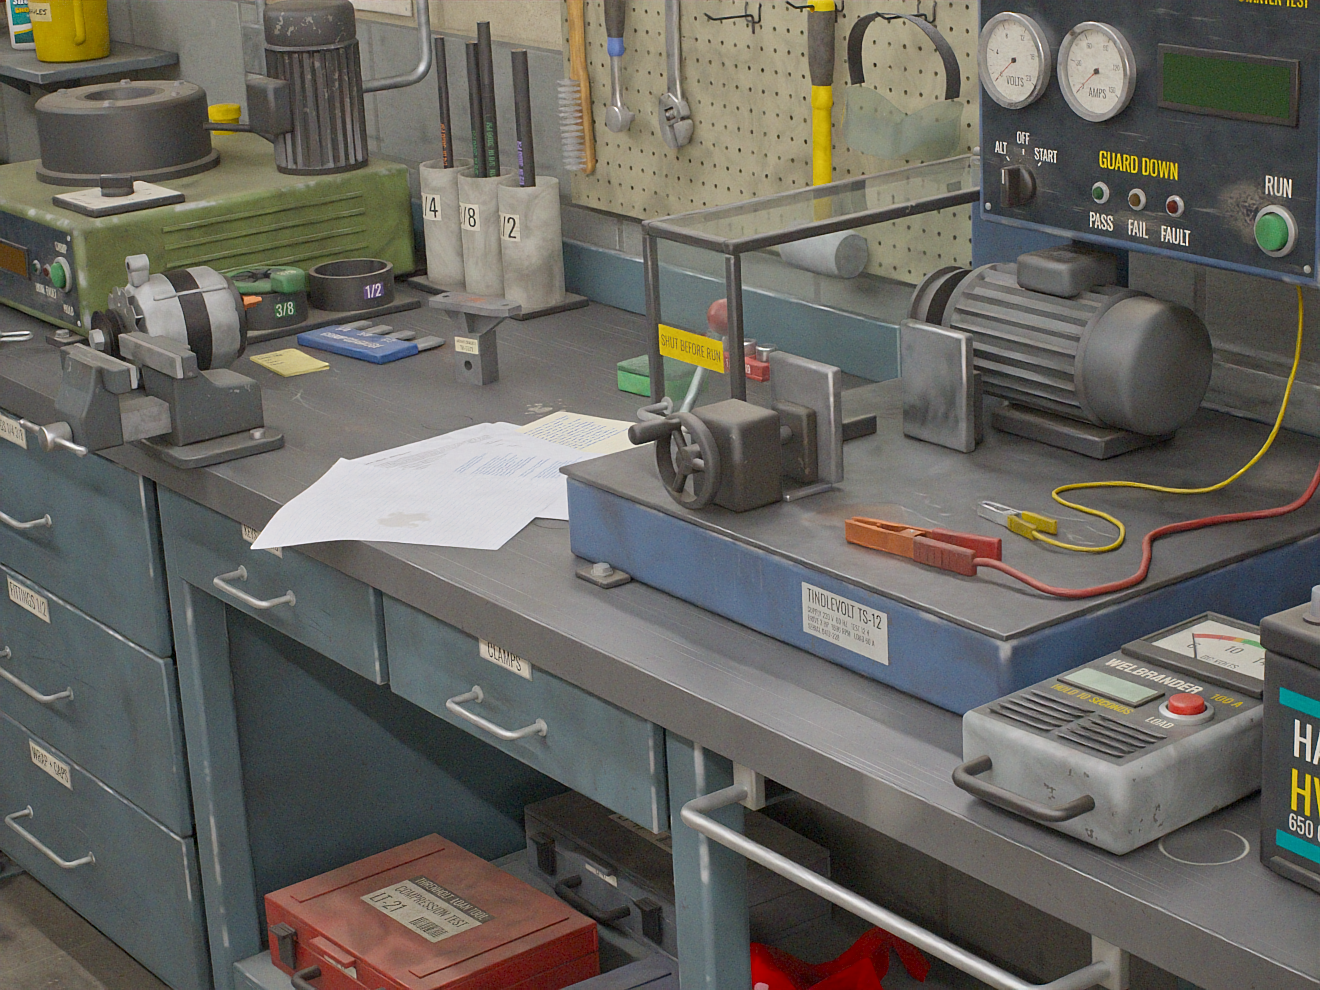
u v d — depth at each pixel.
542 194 3.439
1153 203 2.339
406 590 2.589
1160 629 2.177
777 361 2.448
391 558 2.600
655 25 3.285
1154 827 1.890
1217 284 2.660
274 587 2.881
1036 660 2.096
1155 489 2.378
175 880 3.302
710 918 2.347
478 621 2.487
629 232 3.476
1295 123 2.184
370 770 3.381
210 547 2.992
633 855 3.268
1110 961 1.900
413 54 3.816
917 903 3.298
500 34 3.620
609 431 2.953
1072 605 2.117
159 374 2.936
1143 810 1.878
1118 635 2.148
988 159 2.498
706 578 2.384
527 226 3.447
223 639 3.149
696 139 3.270
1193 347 2.446
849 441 2.571
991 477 2.441
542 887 3.409
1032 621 2.088
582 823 3.363
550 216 3.455
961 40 2.845
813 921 3.265
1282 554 2.250
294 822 3.329
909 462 2.497
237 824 3.218
